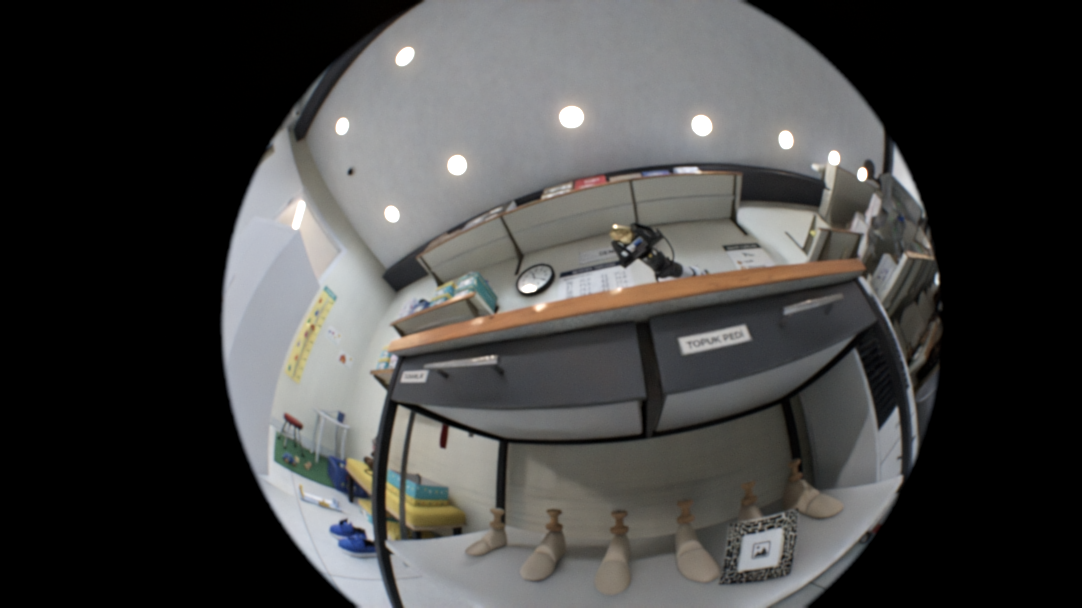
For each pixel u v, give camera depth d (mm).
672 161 1338
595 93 922
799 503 202
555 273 1344
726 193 1107
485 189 1518
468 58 511
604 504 577
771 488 404
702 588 116
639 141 1231
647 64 670
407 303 1271
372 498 198
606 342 299
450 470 754
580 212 1318
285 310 266
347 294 1433
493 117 1013
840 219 883
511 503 632
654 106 971
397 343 402
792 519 113
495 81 757
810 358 254
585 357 294
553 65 711
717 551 228
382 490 227
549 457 727
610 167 1430
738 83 580
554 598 149
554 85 857
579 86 873
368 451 886
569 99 962
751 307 262
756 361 218
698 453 596
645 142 1233
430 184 1362
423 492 505
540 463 719
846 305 187
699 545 246
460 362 290
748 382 298
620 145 1271
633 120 1090
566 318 313
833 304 181
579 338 314
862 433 145
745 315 258
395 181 1218
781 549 84
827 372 352
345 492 425
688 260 1122
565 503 605
